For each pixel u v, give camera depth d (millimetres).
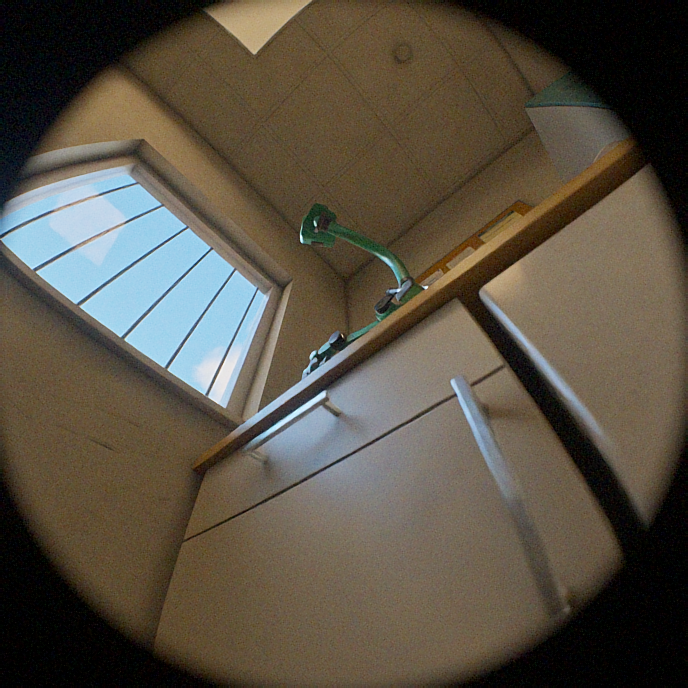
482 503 231
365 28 1642
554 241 340
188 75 1760
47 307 592
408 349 423
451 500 250
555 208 359
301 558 318
